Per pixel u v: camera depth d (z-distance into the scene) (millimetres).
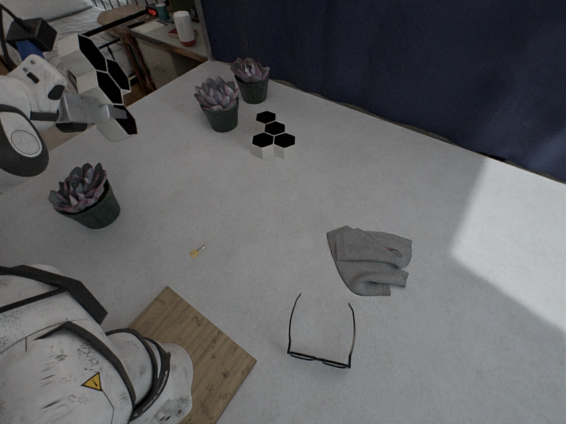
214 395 559
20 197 909
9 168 395
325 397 564
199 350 609
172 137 1078
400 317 655
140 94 2671
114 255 772
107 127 655
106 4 3084
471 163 957
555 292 683
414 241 777
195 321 647
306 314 664
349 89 1136
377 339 627
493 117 885
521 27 721
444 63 881
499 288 692
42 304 301
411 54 907
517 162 944
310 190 899
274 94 1246
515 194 871
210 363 594
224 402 552
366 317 657
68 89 2253
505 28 743
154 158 1008
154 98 1248
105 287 716
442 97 955
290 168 962
